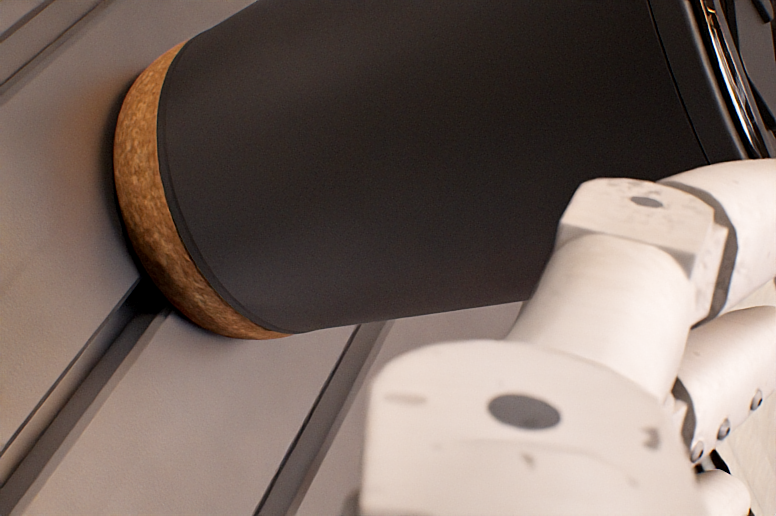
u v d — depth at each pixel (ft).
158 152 0.766
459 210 0.659
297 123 0.694
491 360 0.215
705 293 0.350
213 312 0.804
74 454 0.721
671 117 0.573
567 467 0.180
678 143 0.579
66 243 0.757
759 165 0.390
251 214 0.730
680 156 0.582
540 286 0.290
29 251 0.729
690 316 0.302
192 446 0.810
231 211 0.738
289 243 0.728
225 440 0.840
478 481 0.174
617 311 0.263
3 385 0.688
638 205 0.328
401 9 0.651
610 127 0.590
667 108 0.571
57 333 0.733
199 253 0.767
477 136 0.629
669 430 0.198
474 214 0.657
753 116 0.574
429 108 0.640
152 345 0.801
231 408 0.854
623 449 0.190
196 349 0.838
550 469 0.179
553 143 0.609
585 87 0.588
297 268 0.740
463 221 0.663
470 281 0.707
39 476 0.699
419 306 0.755
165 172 0.762
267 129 0.708
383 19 0.658
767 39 0.687
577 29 0.582
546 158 0.615
